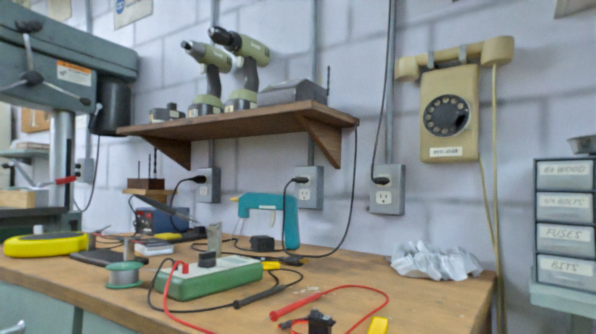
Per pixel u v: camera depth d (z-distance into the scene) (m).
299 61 0.986
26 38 1.084
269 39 1.052
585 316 0.474
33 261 0.718
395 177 0.774
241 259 0.590
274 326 0.397
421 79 0.752
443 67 0.763
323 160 0.931
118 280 0.533
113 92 1.353
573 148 0.566
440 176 0.760
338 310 0.451
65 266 0.672
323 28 0.942
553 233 0.531
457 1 0.752
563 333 0.645
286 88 0.752
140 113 1.446
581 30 0.643
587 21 0.641
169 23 1.342
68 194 1.248
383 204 0.789
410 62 0.748
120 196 1.520
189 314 0.430
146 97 1.423
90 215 1.667
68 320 0.554
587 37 0.639
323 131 0.818
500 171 0.697
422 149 0.742
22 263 0.704
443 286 0.576
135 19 1.475
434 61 0.725
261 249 0.809
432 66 0.720
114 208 1.545
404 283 0.586
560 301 0.485
